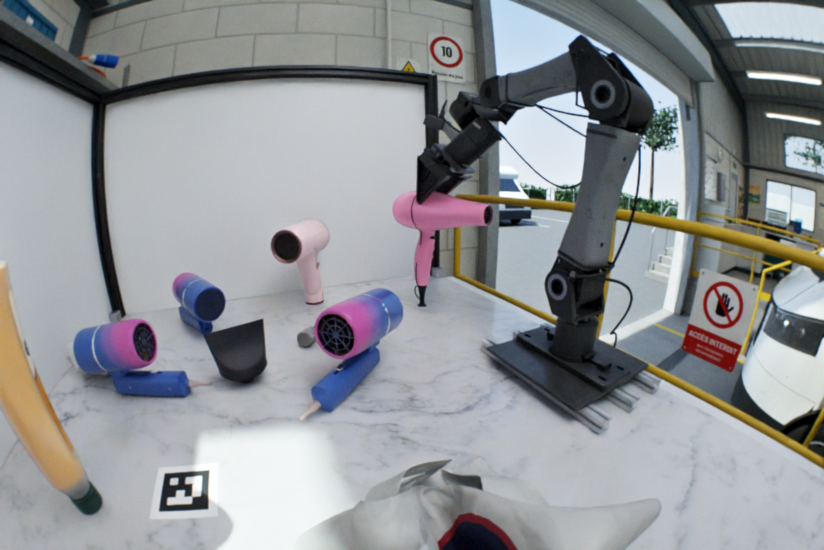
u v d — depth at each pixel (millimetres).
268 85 695
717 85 3578
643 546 165
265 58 1345
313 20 1361
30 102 230
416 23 1570
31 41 239
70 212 454
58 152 373
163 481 242
